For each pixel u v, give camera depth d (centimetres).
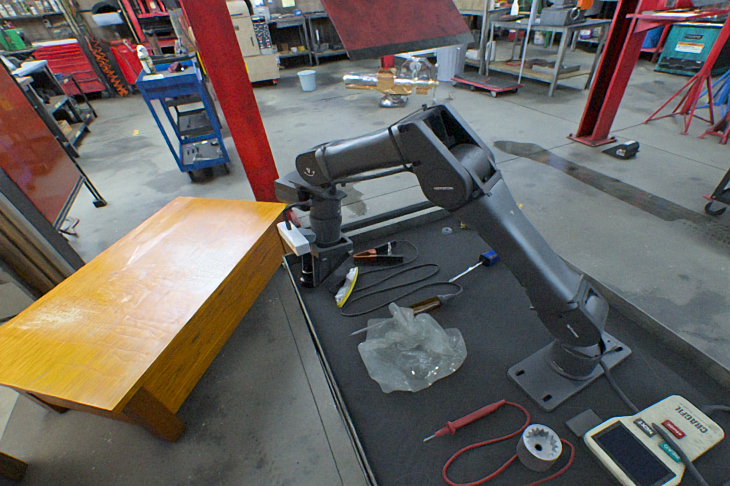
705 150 286.8
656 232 207.8
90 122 498.1
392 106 443.0
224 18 158.3
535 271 43.4
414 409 49.8
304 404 139.1
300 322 173.2
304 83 538.8
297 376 149.4
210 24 157.7
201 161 311.6
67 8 560.3
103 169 352.9
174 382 128.1
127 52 582.6
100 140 428.8
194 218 182.7
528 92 453.5
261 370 153.0
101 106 571.0
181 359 130.3
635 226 213.9
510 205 43.0
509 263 44.8
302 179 60.9
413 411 49.6
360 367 55.9
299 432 130.6
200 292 136.9
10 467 121.7
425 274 72.0
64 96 420.6
